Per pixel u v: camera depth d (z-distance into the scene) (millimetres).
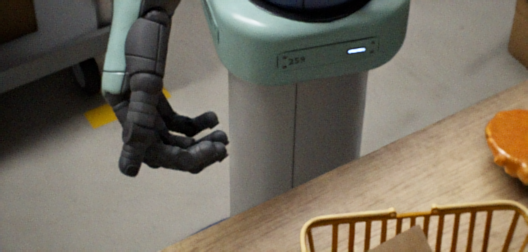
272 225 982
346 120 1474
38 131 2249
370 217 889
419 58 2393
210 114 913
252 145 1503
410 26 2454
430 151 1037
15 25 2181
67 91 2318
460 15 2478
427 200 1002
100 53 2211
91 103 2298
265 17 1306
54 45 2194
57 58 2161
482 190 1010
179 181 2175
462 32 2445
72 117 2273
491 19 2472
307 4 1299
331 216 884
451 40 2429
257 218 986
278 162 1500
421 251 692
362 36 1325
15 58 2170
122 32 861
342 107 1449
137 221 2113
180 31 2433
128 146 846
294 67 1331
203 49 2400
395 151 1037
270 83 1346
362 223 985
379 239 974
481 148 1040
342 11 1312
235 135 1530
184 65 2370
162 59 855
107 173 2184
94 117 2274
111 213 2124
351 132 1502
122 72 861
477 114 1067
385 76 2359
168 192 2157
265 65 1326
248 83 1430
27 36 2208
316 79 1363
